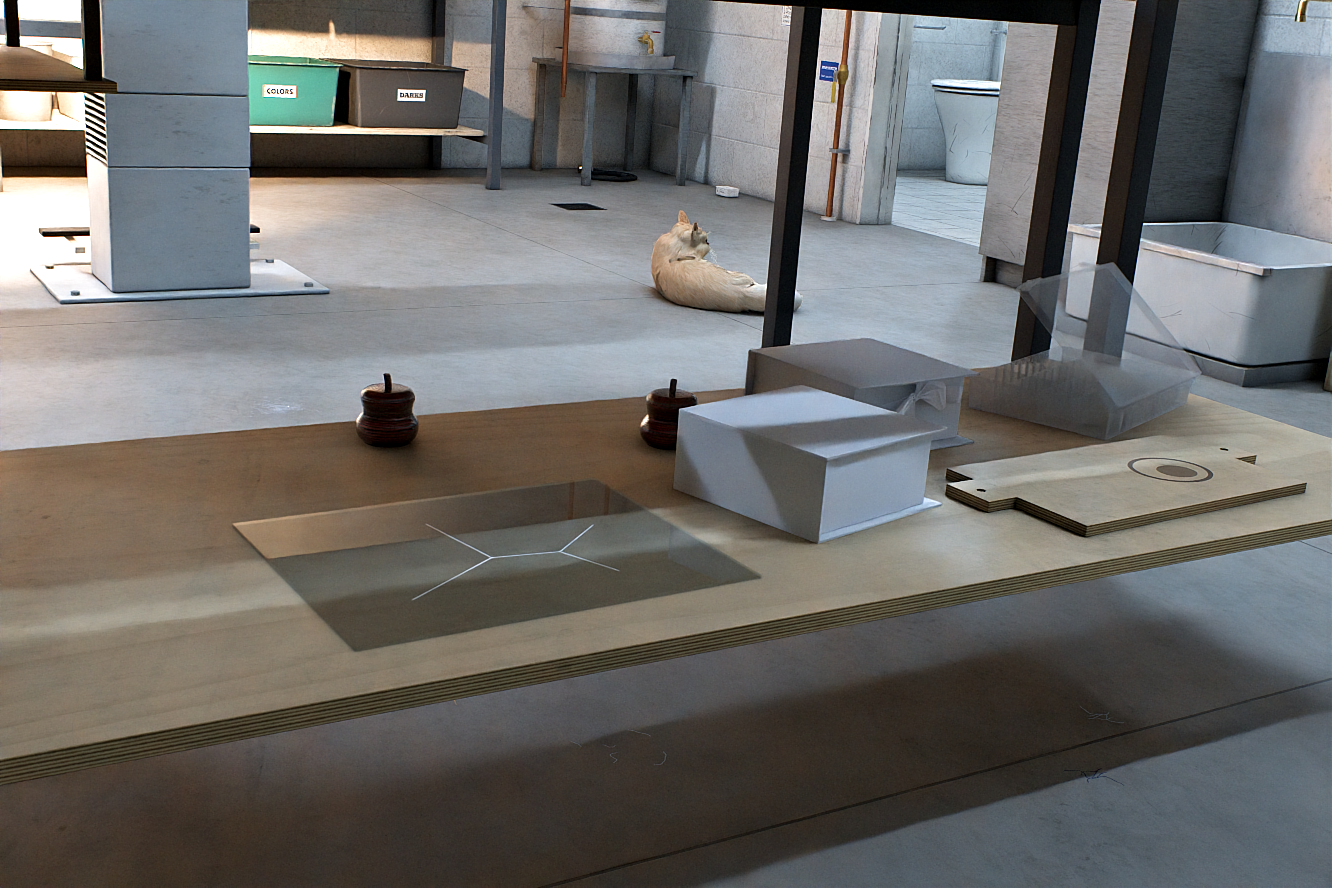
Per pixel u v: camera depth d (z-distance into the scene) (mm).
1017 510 1496
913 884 1389
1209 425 1870
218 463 1460
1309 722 1777
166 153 3448
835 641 1905
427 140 6187
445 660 1077
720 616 1189
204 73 3441
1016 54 4293
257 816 1421
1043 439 1754
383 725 1610
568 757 1571
